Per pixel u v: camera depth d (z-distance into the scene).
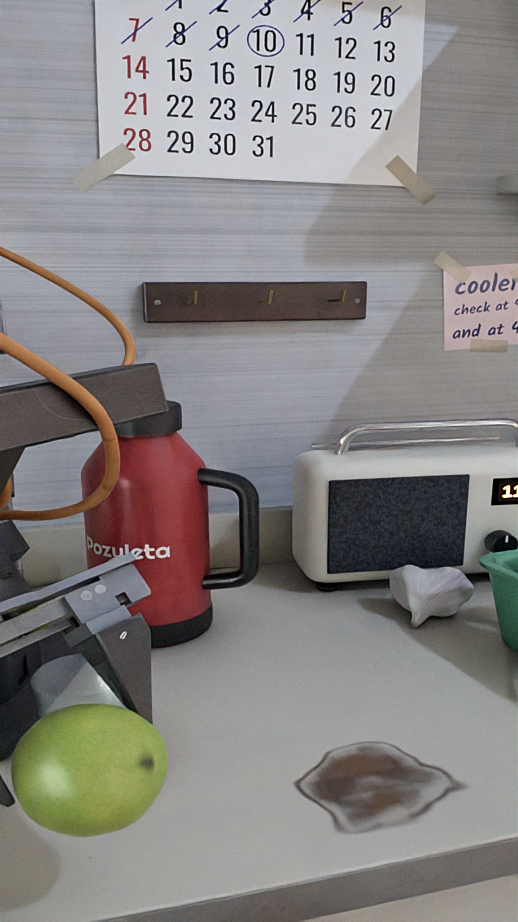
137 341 0.804
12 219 0.741
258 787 0.493
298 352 0.852
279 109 0.772
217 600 0.782
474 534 0.796
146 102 0.739
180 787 0.493
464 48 0.804
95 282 0.777
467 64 0.810
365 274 0.847
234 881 0.415
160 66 0.733
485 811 0.469
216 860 0.430
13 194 0.735
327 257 0.830
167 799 0.482
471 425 0.800
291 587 0.815
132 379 0.342
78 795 0.352
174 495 0.643
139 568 0.654
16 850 0.438
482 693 0.605
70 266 0.766
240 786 0.494
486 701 0.593
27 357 0.308
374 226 0.834
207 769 0.511
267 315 0.817
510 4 0.803
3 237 0.744
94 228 0.762
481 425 0.802
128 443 0.643
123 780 0.361
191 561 0.670
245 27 0.742
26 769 0.365
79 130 0.734
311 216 0.814
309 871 0.422
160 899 0.402
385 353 0.879
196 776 0.504
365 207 0.826
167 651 0.674
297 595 0.794
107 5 0.707
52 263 0.761
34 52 0.705
